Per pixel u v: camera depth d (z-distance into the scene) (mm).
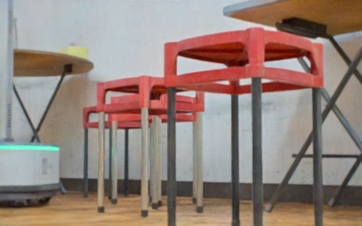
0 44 2611
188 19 3421
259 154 1359
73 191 4072
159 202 2605
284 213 2259
